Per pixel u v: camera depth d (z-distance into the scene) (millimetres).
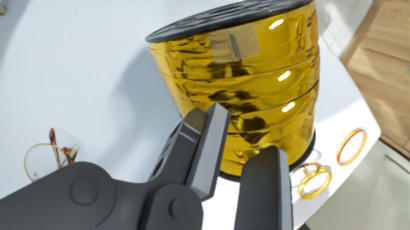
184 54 72
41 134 142
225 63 69
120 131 162
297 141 99
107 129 158
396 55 798
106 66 135
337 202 799
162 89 155
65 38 116
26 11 98
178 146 55
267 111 80
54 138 141
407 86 714
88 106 144
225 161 110
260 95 76
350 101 223
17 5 93
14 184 153
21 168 149
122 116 156
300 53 72
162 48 78
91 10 114
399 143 685
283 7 59
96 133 156
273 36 63
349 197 760
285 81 74
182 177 50
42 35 110
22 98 124
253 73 71
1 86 113
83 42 122
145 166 185
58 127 144
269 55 67
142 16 126
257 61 68
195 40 67
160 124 169
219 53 67
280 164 72
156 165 60
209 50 68
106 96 145
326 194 321
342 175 307
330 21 1070
